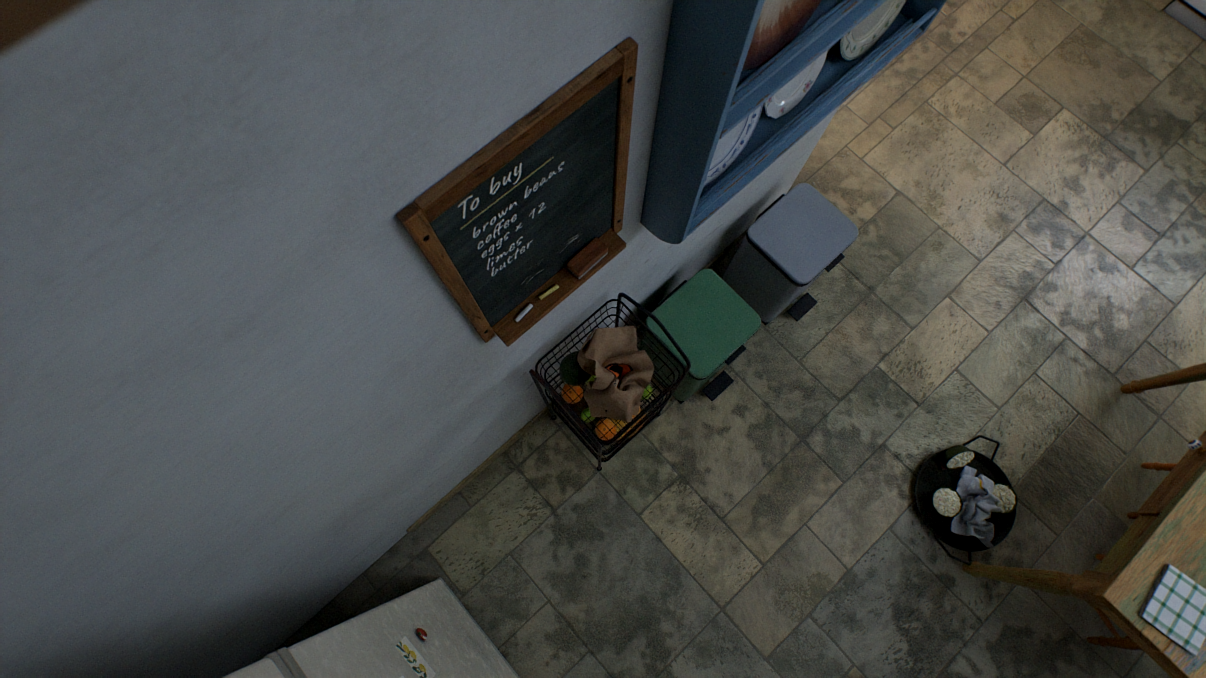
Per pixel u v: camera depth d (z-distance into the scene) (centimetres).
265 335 74.0
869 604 228.2
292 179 58.3
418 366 116.0
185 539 101.0
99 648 109.7
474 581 230.2
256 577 143.4
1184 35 296.9
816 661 223.1
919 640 225.0
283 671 107.8
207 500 96.0
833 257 212.2
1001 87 288.9
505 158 78.4
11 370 52.1
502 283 111.2
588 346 163.7
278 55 47.6
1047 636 225.4
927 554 233.0
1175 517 162.6
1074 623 226.6
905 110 285.5
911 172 276.7
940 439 244.6
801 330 256.8
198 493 92.2
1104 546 233.8
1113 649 224.2
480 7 58.7
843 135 281.8
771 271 219.5
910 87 289.0
